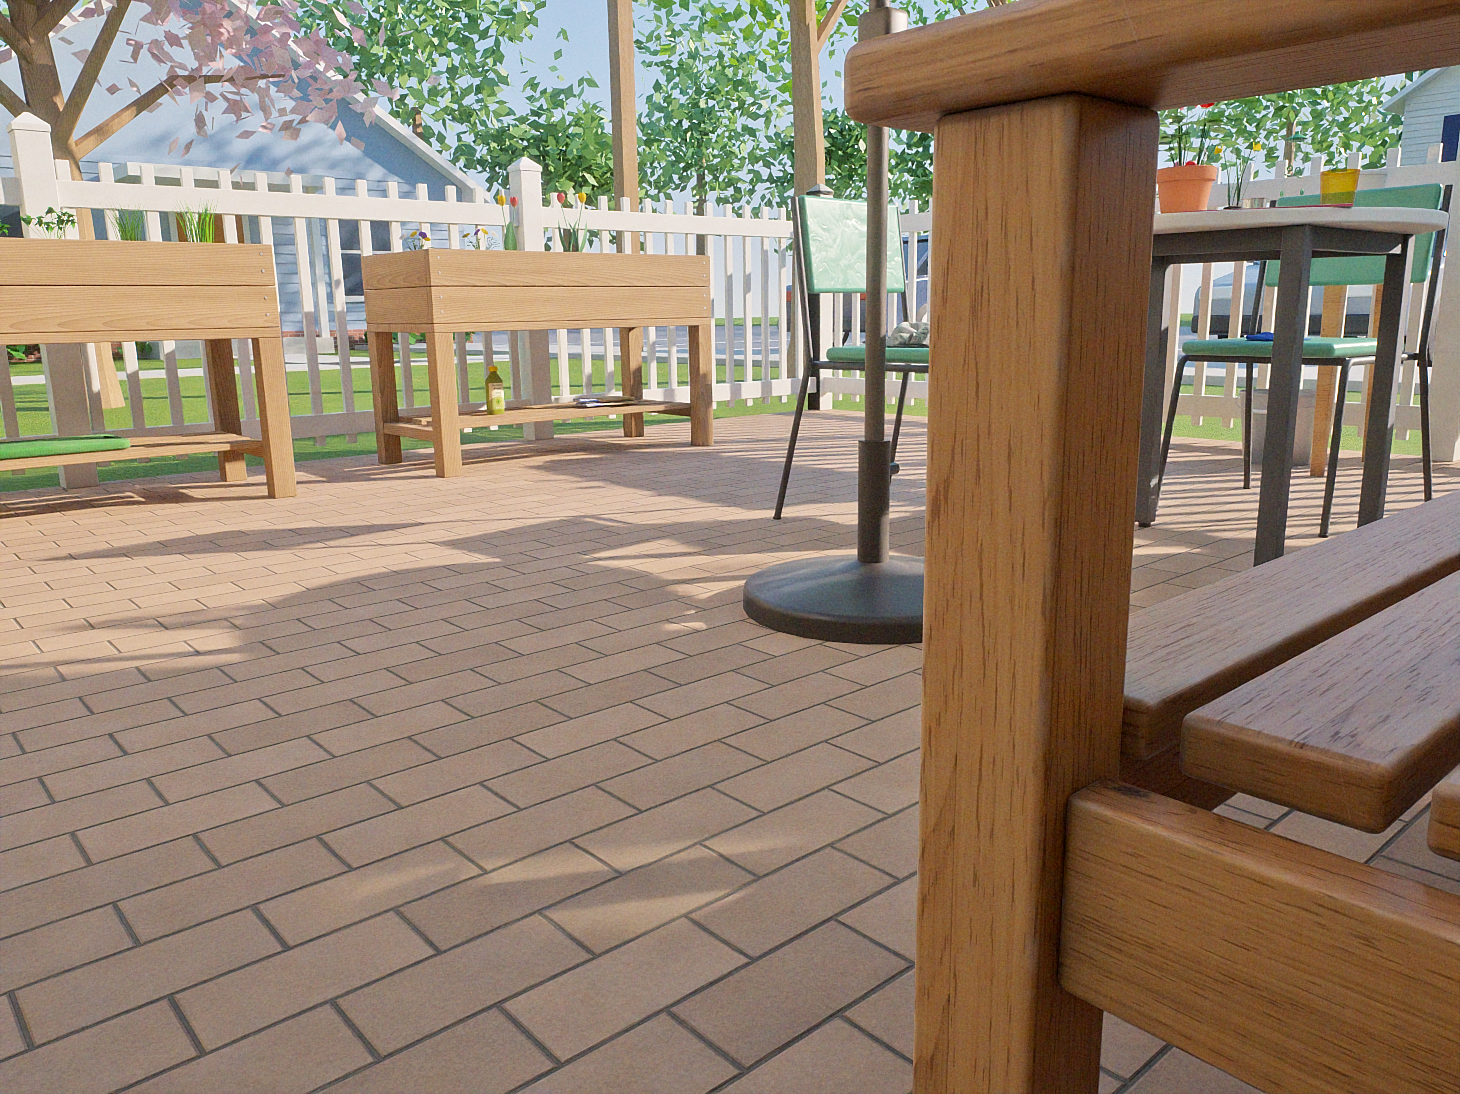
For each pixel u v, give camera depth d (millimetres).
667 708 1555
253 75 7999
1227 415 4349
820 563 2135
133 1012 893
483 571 2398
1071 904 348
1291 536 2618
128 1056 840
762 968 938
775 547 2591
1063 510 318
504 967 946
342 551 2625
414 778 1334
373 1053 839
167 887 1088
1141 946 330
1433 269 2738
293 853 1153
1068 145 296
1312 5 236
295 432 4164
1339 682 376
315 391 4199
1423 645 415
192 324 3165
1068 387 310
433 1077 811
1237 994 309
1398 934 274
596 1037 853
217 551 2648
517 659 1786
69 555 2630
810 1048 836
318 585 2298
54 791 1314
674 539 2700
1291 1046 299
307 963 957
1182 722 352
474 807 1253
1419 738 328
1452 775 302
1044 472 316
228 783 1329
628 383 4841
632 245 13756
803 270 2772
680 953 962
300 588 2275
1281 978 299
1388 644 416
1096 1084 390
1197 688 381
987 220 318
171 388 3861
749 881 1081
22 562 2562
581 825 1205
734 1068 815
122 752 1429
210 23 7246
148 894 1076
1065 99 294
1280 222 1876
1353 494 3167
